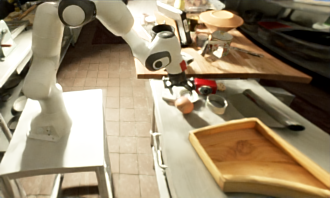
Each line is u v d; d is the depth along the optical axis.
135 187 1.341
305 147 0.765
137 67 1.206
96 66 2.674
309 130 0.815
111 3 0.579
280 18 2.907
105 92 2.211
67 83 2.417
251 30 2.684
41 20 0.587
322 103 1.934
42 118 0.796
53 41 0.624
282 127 0.808
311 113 1.824
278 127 0.806
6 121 1.682
